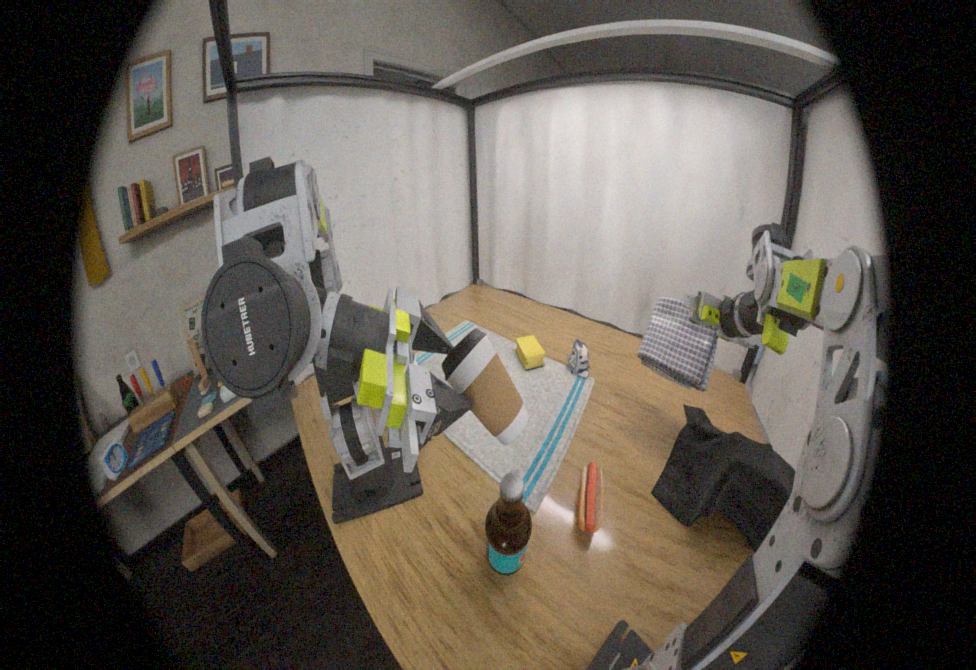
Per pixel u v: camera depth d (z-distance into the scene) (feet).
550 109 2.669
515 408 0.805
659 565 0.856
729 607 0.199
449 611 0.862
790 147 0.853
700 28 0.812
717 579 0.644
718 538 0.810
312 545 2.768
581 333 2.929
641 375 2.177
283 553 2.500
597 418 1.823
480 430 1.818
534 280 3.714
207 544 1.944
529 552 1.091
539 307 3.586
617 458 1.490
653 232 2.340
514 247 3.865
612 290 2.949
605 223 2.707
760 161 1.200
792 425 0.835
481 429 1.826
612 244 2.746
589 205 2.809
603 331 2.937
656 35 5.796
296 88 1.558
